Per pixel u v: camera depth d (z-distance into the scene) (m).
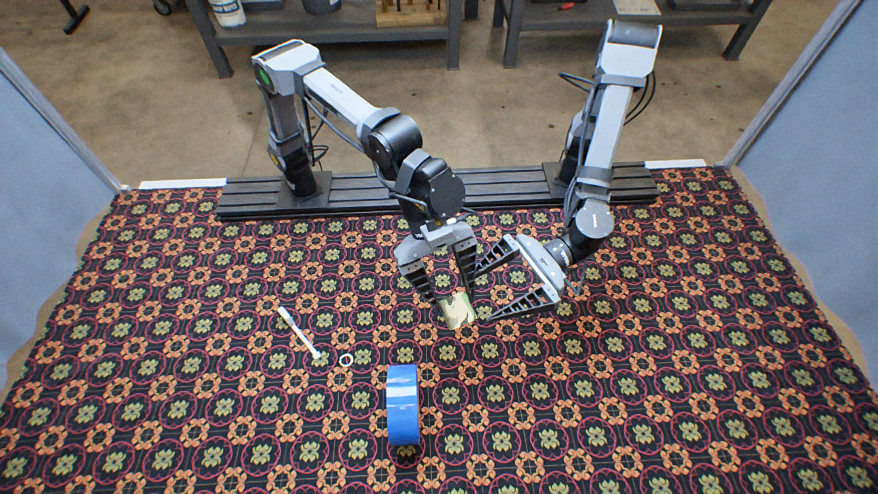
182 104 2.749
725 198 1.081
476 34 3.237
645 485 0.705
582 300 0.911
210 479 0.716
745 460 0.725
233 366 0.832
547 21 2.720
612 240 1.005
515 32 2.756
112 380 0.818
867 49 0.802
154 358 0.843
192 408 0.785
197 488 0.708
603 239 0.647
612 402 0.785
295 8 2.920
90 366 0.835
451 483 0.709
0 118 0.834
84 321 0.893
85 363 0.838
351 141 0.609
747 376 0.811
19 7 3.570
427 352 0.845
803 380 0.805
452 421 0.767
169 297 0.925
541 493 0.699
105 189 1.080
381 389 0.803
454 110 2.685
